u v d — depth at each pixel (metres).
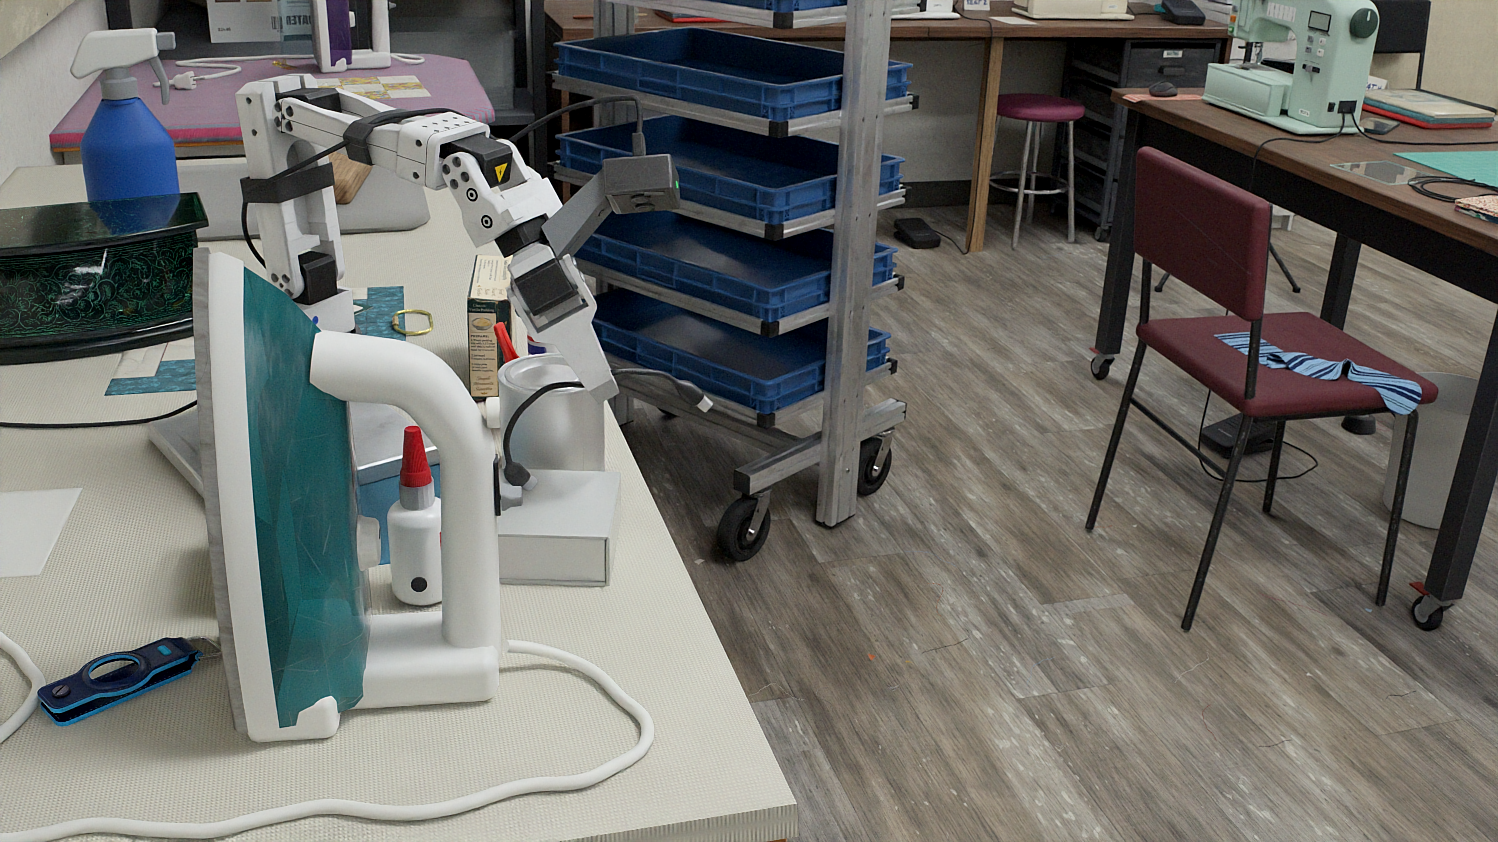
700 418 2.985
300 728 0.688
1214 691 2.321
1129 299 4.237
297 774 0.670
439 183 0.828
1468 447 2.356
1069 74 4.883
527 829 0.647
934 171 5.101
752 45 2.855
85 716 0.702
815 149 2.822
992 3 4.806
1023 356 3.750
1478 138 2.970
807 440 2.748
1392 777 2.116
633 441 3.160
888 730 2.194
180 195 1.252
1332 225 2.672
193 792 0.654
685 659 0.776
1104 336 3.529
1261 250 2.193
